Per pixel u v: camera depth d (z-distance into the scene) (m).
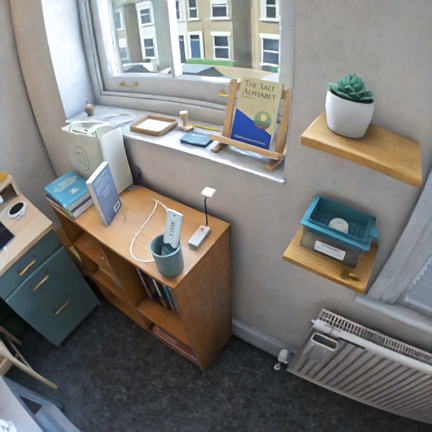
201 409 1.155
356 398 0.992
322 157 0.569
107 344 1.422
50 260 1.137
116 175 0.958
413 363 0.618
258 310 1.163
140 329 1.498
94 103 1.214
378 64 0.369
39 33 0.825
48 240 1.109
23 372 1.221
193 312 0.884
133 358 1.365
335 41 0.389
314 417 1.068
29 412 0.664
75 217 0.918
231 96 0.734
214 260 0.869
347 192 0.583
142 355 1.380
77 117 1.127
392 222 0.549
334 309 0.861
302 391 1.184
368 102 0.387
